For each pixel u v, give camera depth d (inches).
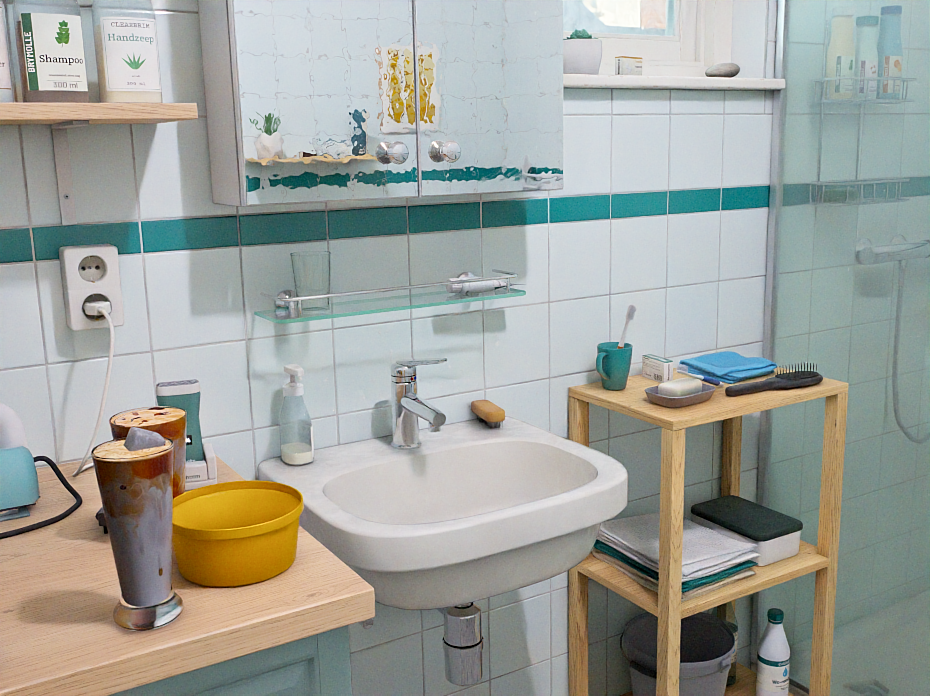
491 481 66.22
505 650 76.90
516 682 78.05
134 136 56.00
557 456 64.58
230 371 61.32
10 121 47.48
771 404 70.55
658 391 70.03
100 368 57.15
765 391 72.82
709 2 82.78
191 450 52.03
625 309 77.53
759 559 75.62
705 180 79.73
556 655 79.85
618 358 72.86
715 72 79.94
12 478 48.28
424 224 66.80
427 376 68.95
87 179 55.06
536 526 53.78
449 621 60.57
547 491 65.26
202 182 58.45
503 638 76.59
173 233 58.06
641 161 75.88
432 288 67.98
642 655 75.55
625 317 77.68
